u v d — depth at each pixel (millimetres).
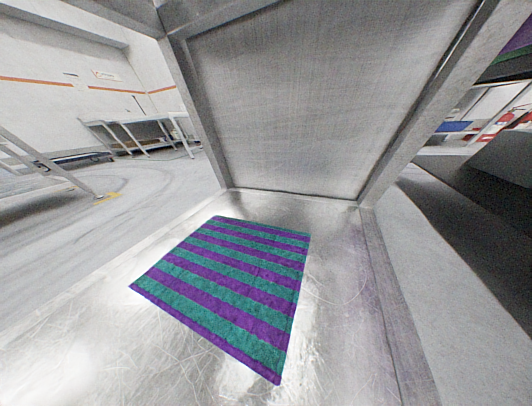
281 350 184
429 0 196
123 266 320
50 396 167
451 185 553
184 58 339
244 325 209
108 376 177
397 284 245
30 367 190
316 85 303
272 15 254
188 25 274
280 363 174
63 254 644
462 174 628
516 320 341
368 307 220
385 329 196
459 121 1758
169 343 200
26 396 168
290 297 237
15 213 1044
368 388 156
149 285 273
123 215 904
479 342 314
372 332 194
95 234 755
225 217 451
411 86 259
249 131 437
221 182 619
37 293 491
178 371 177
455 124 1654
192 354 189
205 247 347
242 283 263
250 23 270
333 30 243
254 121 408
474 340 317
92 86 2552
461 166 708
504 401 251
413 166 1272
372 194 406
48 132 2272
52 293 487
